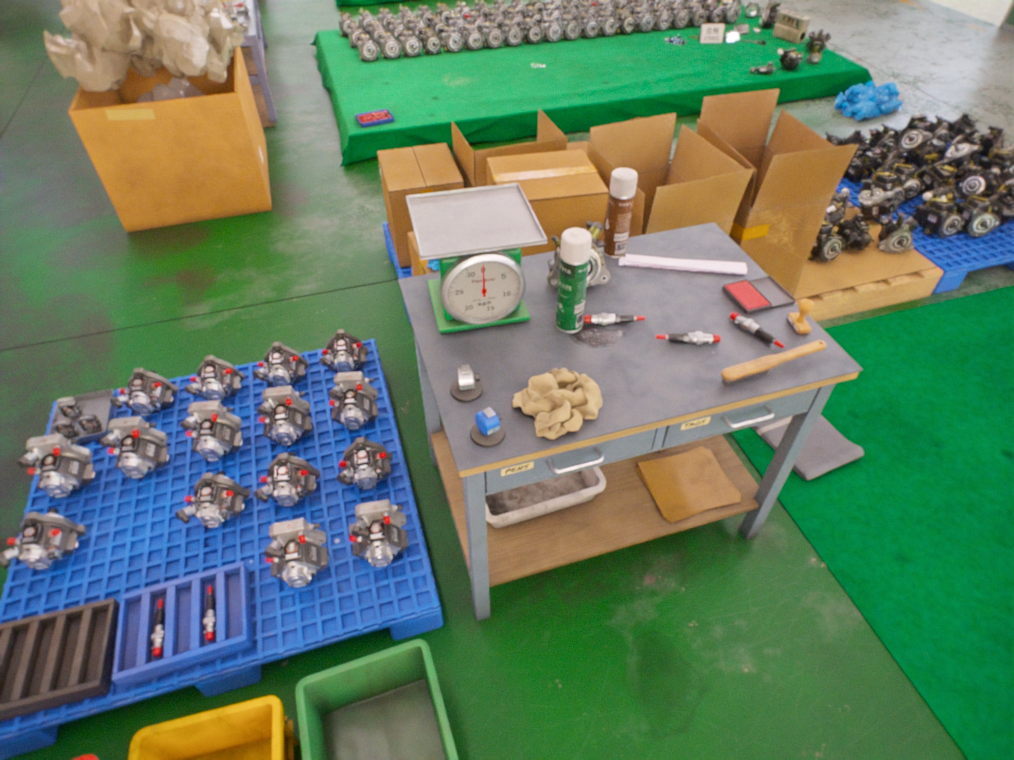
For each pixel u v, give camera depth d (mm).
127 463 1857
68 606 1671
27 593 1685
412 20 4670
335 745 1540
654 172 2475
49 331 2630
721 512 1814
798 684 1645
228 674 1570
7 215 3276
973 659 1688
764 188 2135
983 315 2702
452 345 1475
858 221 2754
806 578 1854
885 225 2778
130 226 3150
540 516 1804
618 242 1692
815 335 1500
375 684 1576
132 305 2753
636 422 1308
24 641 1569
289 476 1801
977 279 2891
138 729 1569
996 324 2660
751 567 1879
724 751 1536
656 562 1890
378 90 4077
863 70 4358
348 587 1709
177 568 1748
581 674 1662
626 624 1757
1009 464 2143
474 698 1620
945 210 2840
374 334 2619
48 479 1814
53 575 1723
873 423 2272
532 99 3968
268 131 3989
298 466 1852
